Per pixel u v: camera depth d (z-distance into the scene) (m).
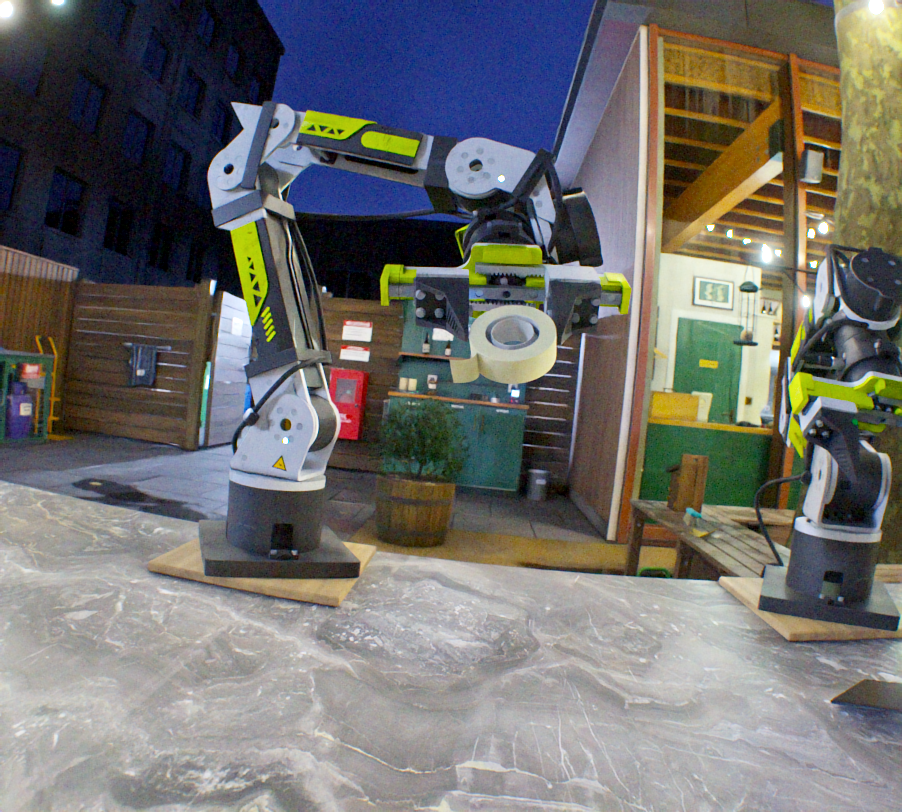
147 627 0.382
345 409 6.120
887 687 0.330
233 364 7.240
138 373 6.445
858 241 2.247
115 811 0.195
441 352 6.218
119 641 0.351
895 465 2.123
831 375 0.717
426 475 4.039
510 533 4.249
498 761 0.279
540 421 6.248
